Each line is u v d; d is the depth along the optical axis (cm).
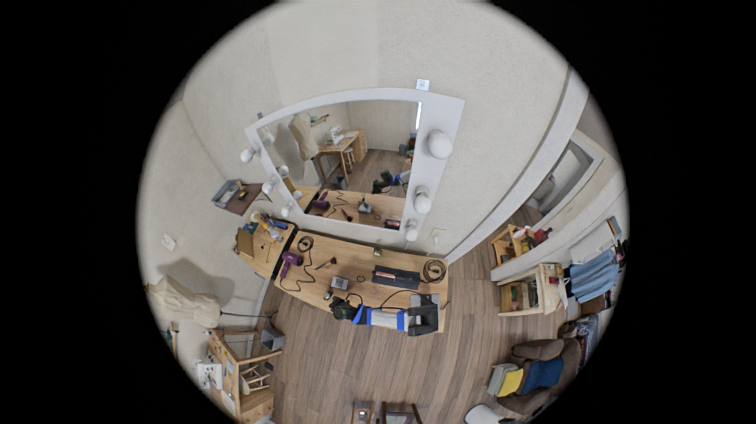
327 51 12.2
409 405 52.7
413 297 69.7
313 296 69.3
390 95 20.4
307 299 67.8
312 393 55.7
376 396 63.1
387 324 34.9
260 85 15.7
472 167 34.0
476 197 43.1
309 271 78.6
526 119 14.2
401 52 12.7
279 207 84.5
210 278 49.5
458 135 27.5
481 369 67.9
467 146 29.1
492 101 16.0
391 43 10.8
